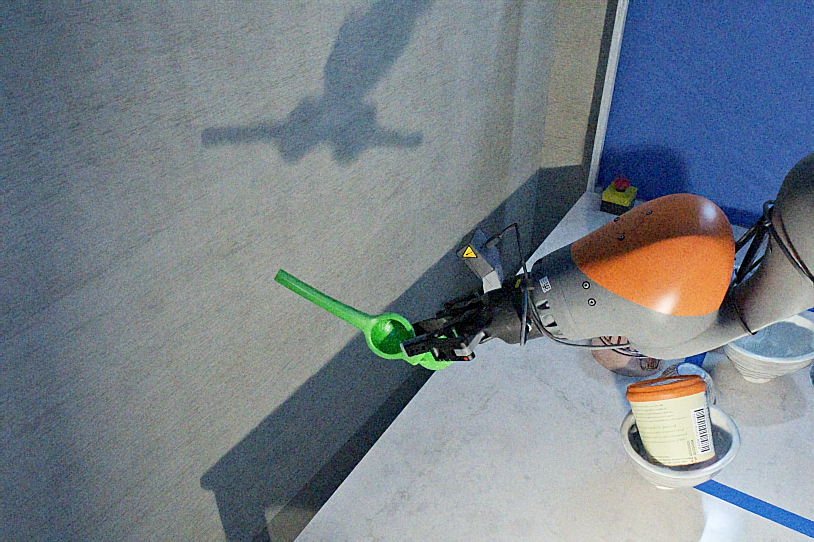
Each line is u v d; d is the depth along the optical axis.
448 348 0.772
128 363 1.007
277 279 0.822
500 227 2.038
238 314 1.175
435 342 0.787
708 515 1.044
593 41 1.860
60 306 0.881
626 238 0.683
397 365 1.760
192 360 1.117
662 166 1.748
